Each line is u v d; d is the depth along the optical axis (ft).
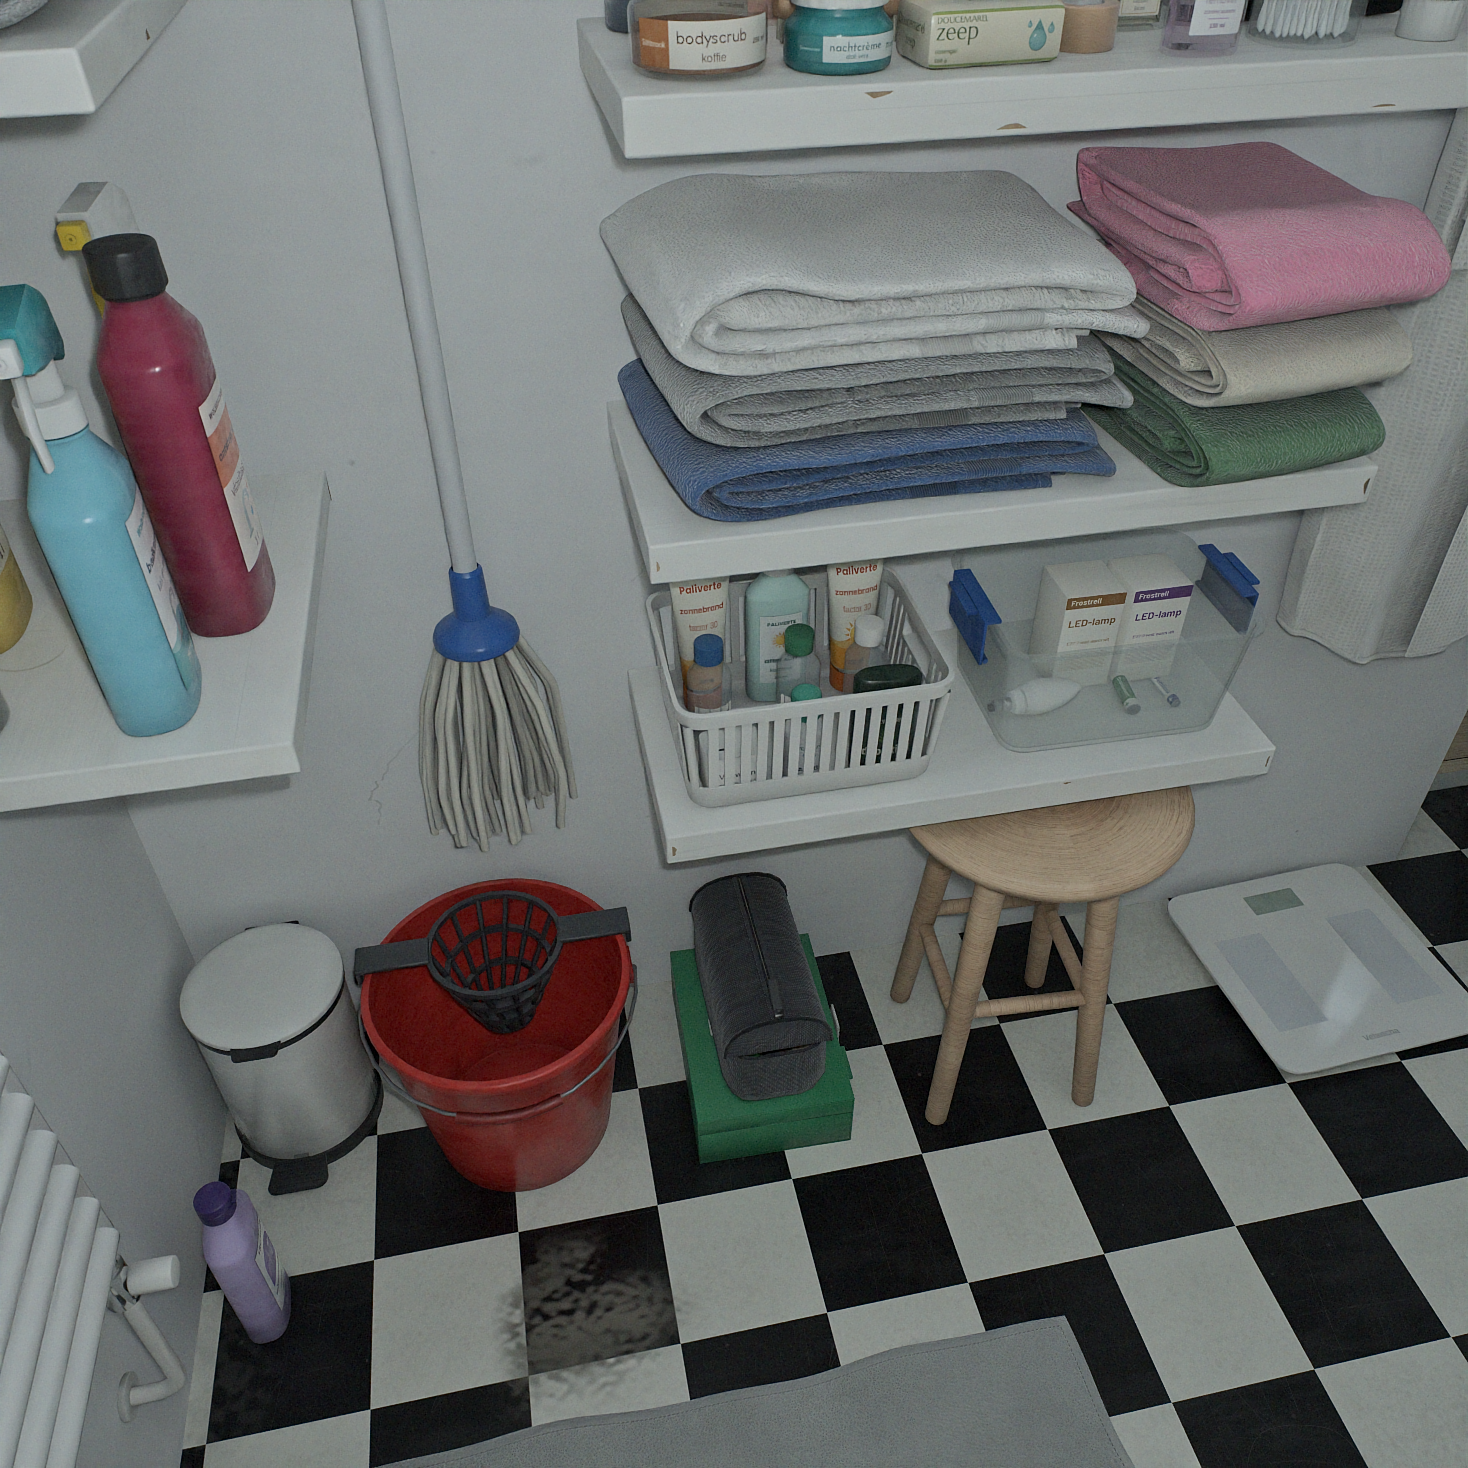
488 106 3.039
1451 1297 4.222
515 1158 4.325
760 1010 4.287
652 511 3.071
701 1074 4.611
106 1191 3.556
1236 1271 4.297
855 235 2.924
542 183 3.177
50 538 2.235
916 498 3.115
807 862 5.012
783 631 3.865
